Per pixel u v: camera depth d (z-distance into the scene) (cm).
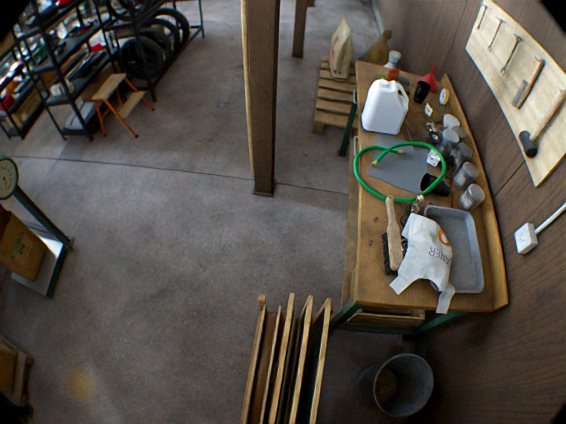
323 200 219.3
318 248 200.3
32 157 234.6
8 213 139.3
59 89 195.4
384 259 103.8
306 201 218.1
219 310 176.4
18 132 237.0
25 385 128.4
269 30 110.7
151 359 157.0
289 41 340.4
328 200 219.5
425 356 150.3
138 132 248.8
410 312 157.2
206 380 154.2
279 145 244.1
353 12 418.9
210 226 204.6
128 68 260.9
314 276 190.5
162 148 239.0
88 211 205.3
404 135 137.5
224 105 268.1
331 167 235.1
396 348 167.8
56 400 129.9
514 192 96.6
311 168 233.5
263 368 133.9
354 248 179.2
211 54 318.9
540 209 78.8
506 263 96.9
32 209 132.9
